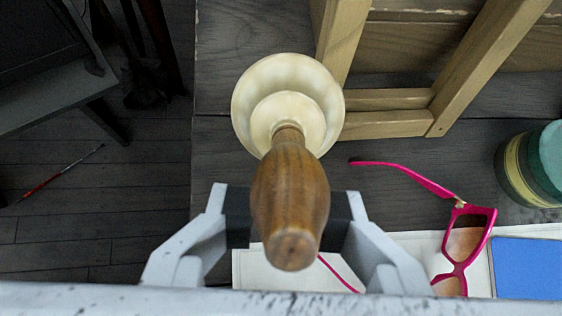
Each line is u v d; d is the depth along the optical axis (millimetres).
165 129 1109
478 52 281
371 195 344
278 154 95
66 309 60
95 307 61
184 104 1146
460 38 331
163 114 1122
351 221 99
